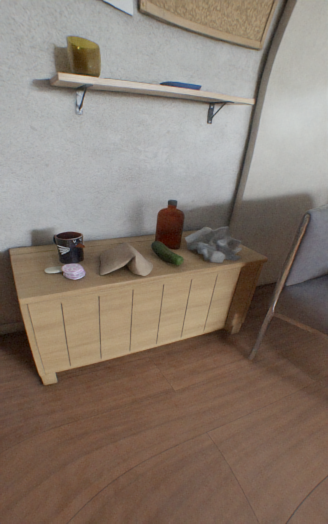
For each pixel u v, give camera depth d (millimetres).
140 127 964
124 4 775
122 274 866
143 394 942
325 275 958
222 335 1255
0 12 706
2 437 773
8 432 783
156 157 1047
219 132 1098
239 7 894
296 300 907
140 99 912
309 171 1349
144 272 867
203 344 1194
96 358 970
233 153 1177
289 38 965
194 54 902
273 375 1050
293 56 1001
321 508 724
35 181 916
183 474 717
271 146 1175
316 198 1477
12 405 854
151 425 830
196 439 795
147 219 1171
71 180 964
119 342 975
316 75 1082
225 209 1320
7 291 1078
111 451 749
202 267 946
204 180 1188
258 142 1137
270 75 999
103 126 913
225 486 710
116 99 882
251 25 930
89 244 1064
